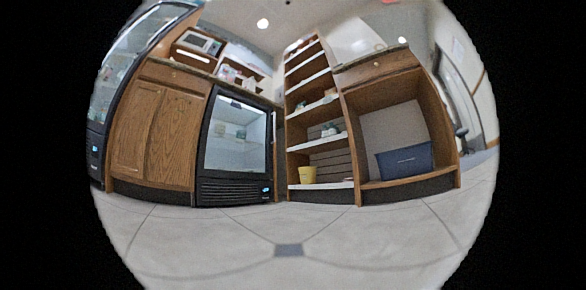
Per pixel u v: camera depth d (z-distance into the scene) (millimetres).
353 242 240
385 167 574
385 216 348
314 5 1223
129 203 177
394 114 810
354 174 669
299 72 1272
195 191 600
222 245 231
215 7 965
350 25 1182
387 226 266
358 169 616
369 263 136
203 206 602
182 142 542
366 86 647
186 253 139
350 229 326
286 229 391
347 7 1155
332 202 751
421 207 279
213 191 630
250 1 1059
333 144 941
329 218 477
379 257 142
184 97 572
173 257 101
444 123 327
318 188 813
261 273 147
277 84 2042
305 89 1182
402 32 1093
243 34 1717
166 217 277
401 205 397
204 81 688
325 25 1520
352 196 673
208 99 781
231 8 1100
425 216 203
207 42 860
